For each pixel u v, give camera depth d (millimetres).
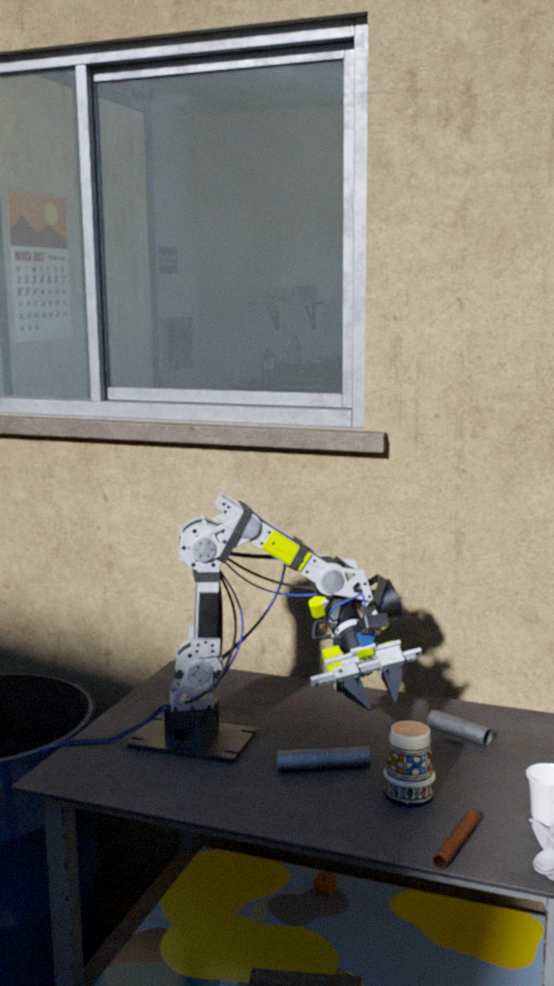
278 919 1937
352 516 2039
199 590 1704
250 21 1917
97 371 2226
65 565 2318
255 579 2147
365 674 1727
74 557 2304
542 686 1965
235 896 2012
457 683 2027
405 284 1908
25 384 3087
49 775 1667
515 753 1730
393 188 1881
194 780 1645
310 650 2133
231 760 1701
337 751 1674
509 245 1826
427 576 2006
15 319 3010
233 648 1757
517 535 1924
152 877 2404
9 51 2120
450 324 1892
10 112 2930
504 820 1513
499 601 1963
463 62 1793
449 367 1909
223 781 1641
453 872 1379
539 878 1363
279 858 2263
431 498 1972
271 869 2104
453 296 1880
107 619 2305
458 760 1706
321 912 1958
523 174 1794
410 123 1847
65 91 3195
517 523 1920
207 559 1685
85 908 2062
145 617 2266
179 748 1738
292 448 2057
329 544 2069
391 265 1910
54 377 3237
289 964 1808
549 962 1381
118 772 1675
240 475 2112
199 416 2152
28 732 2291
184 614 2228
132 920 1941
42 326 3148
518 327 1848
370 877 2188
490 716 1880
